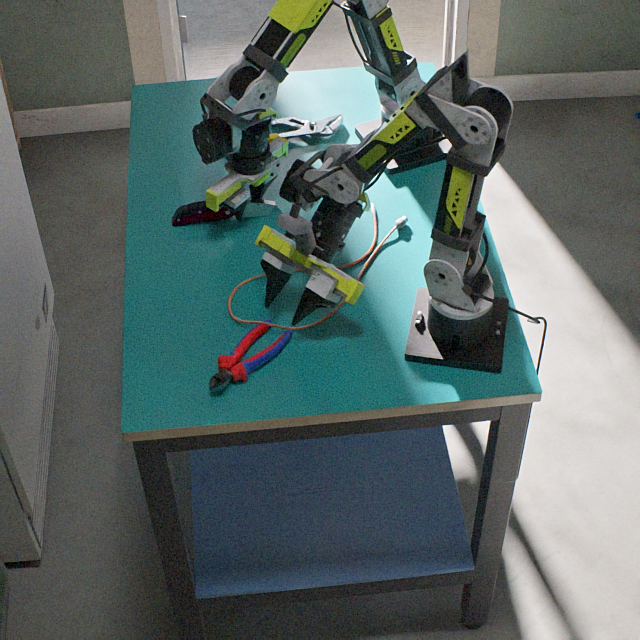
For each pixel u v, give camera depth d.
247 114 1.614
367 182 1.519
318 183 1.527
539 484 2.297
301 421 1.541
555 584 2.126
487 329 1.596
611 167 3.044
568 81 3.237
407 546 1.928
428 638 2.053
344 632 2.068
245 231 1.807
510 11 3.059
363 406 1.542
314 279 1.566
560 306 2.663
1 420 1.861
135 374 1.593
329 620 2.087
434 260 1.513
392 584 1.906
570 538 2.200
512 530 2.219
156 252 1.777
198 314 1.676
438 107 1.336
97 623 2.090
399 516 1.973
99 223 2.920
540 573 2.145
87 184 3.039
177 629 2.079
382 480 2.030
